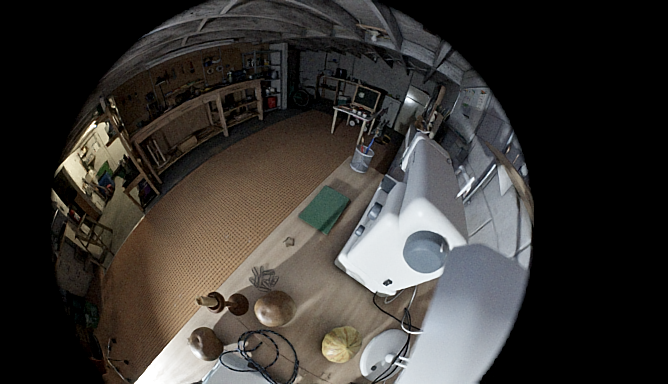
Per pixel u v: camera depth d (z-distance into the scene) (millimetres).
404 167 340
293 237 434
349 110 1724
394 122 2741
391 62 1305
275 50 1404
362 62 1961
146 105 880
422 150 202
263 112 2480
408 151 308
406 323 300
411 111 1971
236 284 365
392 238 188
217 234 1238
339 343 236
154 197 1464
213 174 1617
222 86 1426
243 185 1516
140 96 684
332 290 363
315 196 509
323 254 411
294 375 249
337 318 327
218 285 1029
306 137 2042
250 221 1307
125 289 853
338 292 361
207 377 192
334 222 450
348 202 493
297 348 289
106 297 706
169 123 1447
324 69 2729
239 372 204
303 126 2257
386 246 207
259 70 1862
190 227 1263
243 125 2321
